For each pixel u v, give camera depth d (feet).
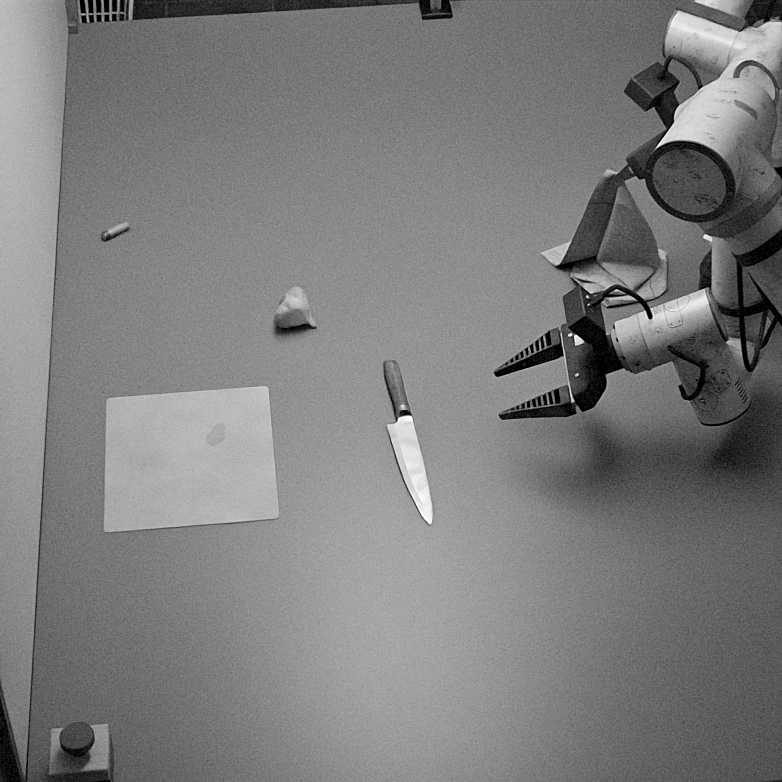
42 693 7.151
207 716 7.058
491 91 10.573
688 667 7.234
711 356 7.831
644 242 9.026
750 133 7.059
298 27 11.157
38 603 7.517
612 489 8.017
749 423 8.345
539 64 10.804
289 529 7.838
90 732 6.683
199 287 9.155
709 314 7.733
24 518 7.368
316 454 8.202
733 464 8.136
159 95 10.560
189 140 10.192
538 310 8.996
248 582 7.601
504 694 7.134
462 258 9.329
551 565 7.666
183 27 11.165
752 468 8.115
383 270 9.255
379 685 7.172
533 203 9.702
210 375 8.629
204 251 9.388
